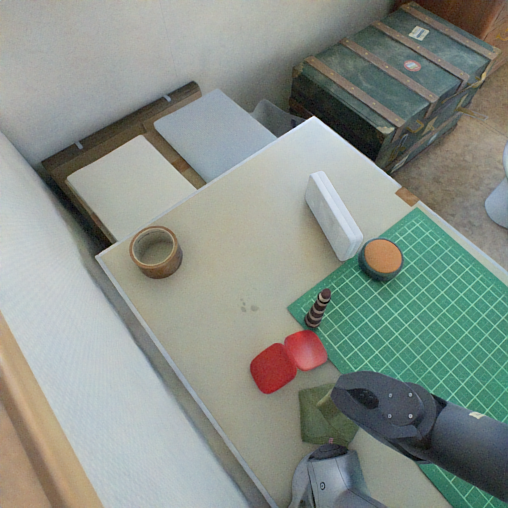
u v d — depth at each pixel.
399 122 1.212
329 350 0.598
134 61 1.060
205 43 1.183
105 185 0.927
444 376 0.579
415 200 0.744
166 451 0.320
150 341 0.813
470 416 0.337
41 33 0.848
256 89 1.521
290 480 0.513
